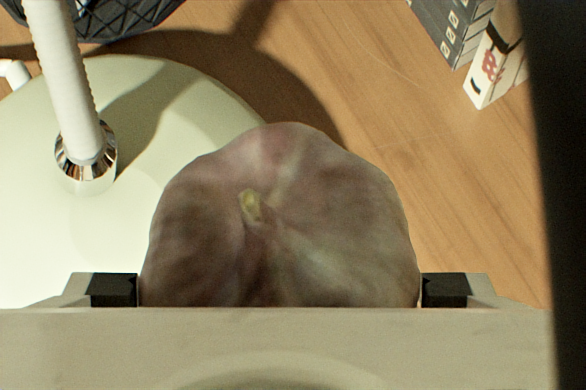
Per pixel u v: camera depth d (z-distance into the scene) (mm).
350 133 507
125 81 464
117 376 192
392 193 257
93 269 430
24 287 432
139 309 218
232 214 242
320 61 514
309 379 157
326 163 249
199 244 246
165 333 207
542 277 499
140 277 259
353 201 246
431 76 518
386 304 249
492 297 251
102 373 193
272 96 508
